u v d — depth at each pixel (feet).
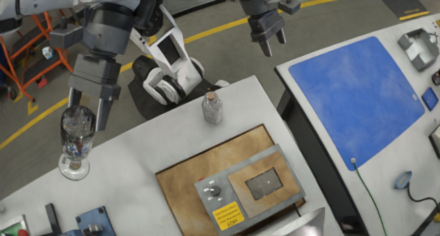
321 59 2.655
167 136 2.312
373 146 2.309
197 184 1.891
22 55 6.168
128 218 2.032
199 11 6.715
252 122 2.377
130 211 2.056
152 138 2.302
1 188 4.647
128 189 2.126
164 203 2.098
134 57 6.119
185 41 6.297
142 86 5.114
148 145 2.277
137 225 2.015
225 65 6.045
